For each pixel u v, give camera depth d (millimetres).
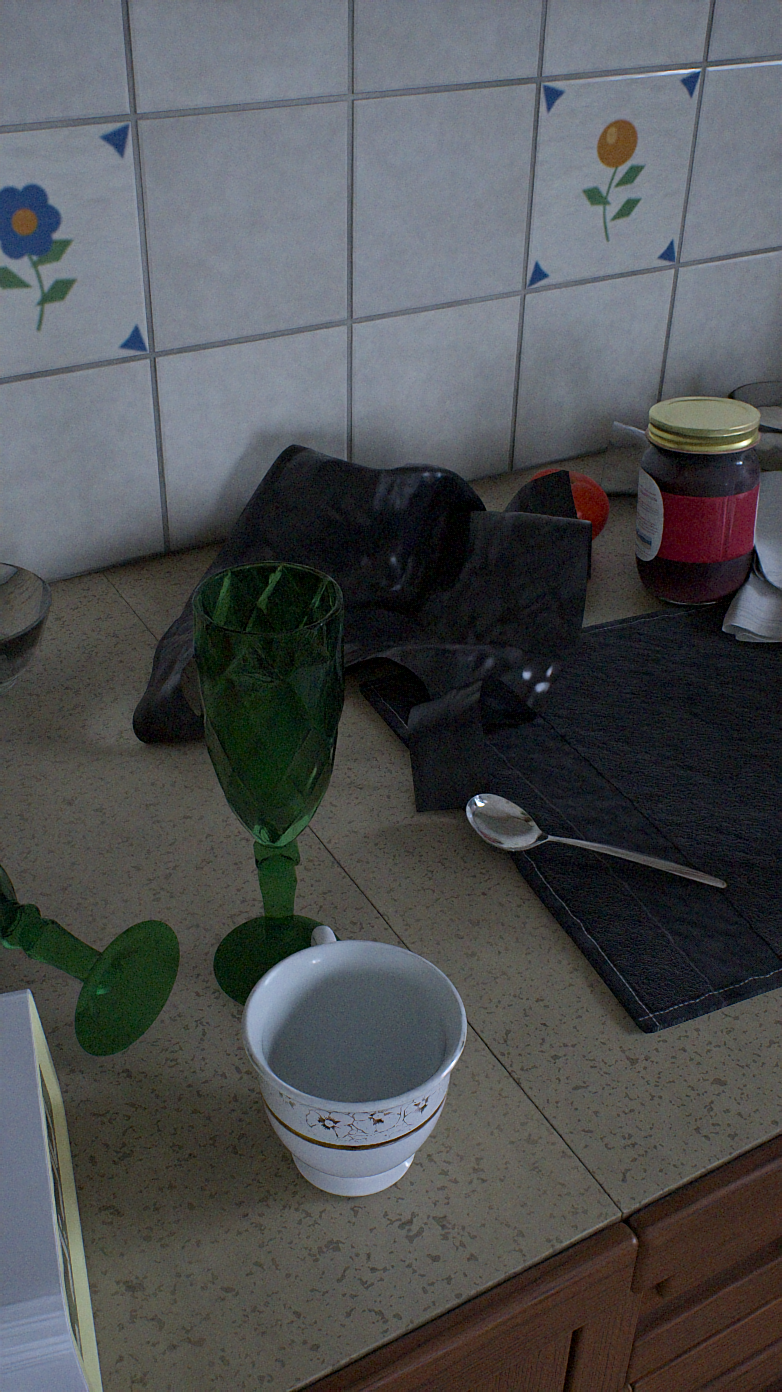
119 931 686
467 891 716
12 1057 517
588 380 1127
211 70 851
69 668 884
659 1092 609
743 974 665
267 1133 587
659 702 857
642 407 1173
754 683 877
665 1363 702
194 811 766
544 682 853
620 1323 644
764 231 1144
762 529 1010
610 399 1150
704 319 1158
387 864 732
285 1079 575
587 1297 547
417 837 751
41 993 651
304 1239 545
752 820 763
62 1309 436
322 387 1004
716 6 1012
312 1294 526
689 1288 692
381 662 849
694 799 777
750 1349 746
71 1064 616
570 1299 541
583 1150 583
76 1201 551
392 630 907
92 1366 488
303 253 943
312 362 989
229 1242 544
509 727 832
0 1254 449
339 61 889
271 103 882
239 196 900
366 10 881
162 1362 502
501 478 1132
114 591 966
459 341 1044
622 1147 585
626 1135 590
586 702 856
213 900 706
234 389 968
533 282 1052
